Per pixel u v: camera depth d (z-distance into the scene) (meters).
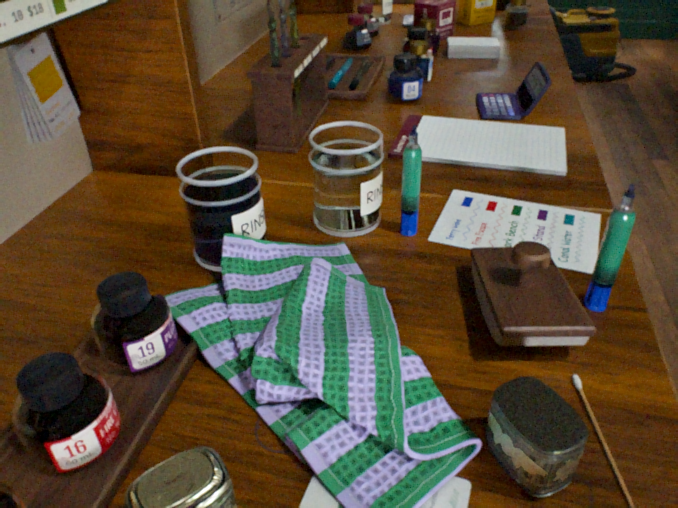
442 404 0.357
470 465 0.338
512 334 0.383
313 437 0.341
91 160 0.667
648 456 0.340
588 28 3.448
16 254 0.534
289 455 0.347
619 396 0.378
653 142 2.790
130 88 0.600
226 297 0.450
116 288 0.381
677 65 3.750
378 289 0.469
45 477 0.333
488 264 0.455
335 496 0.321
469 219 0.561
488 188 0.614
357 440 0.346
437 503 0.318
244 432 0.362
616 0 4.179
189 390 0.392
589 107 3.186
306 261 0.458
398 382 0.360
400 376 0.363
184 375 0.397
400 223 0.546
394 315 0.450
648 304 1.807
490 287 0.425
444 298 0.465
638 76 3.591
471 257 0.477
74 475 0.334
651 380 0.388
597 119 3.043
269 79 0.651
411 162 0.497
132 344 0.379
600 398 0.377
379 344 0.381
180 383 0.392
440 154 0.673
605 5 4.213
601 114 3.097
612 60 3.561
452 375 0.397
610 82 3.514
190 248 0.535
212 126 0.777
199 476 0.285
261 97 0.666
